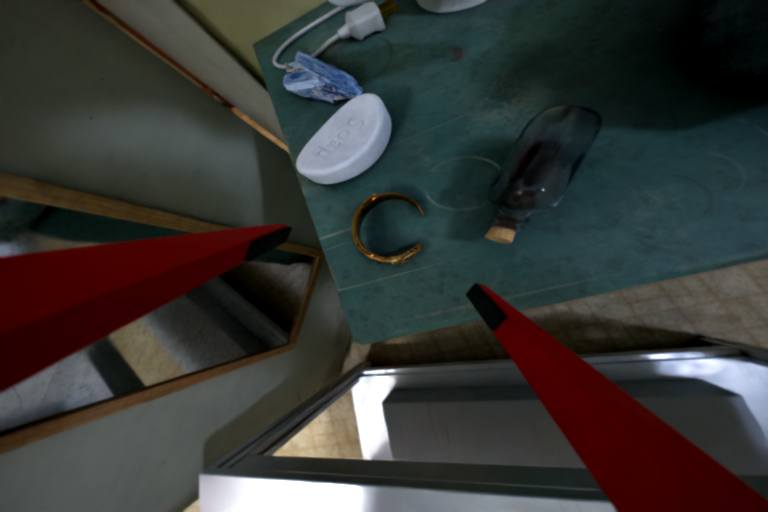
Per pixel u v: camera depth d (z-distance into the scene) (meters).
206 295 0.416
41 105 0.235
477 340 0.889
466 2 0.215
